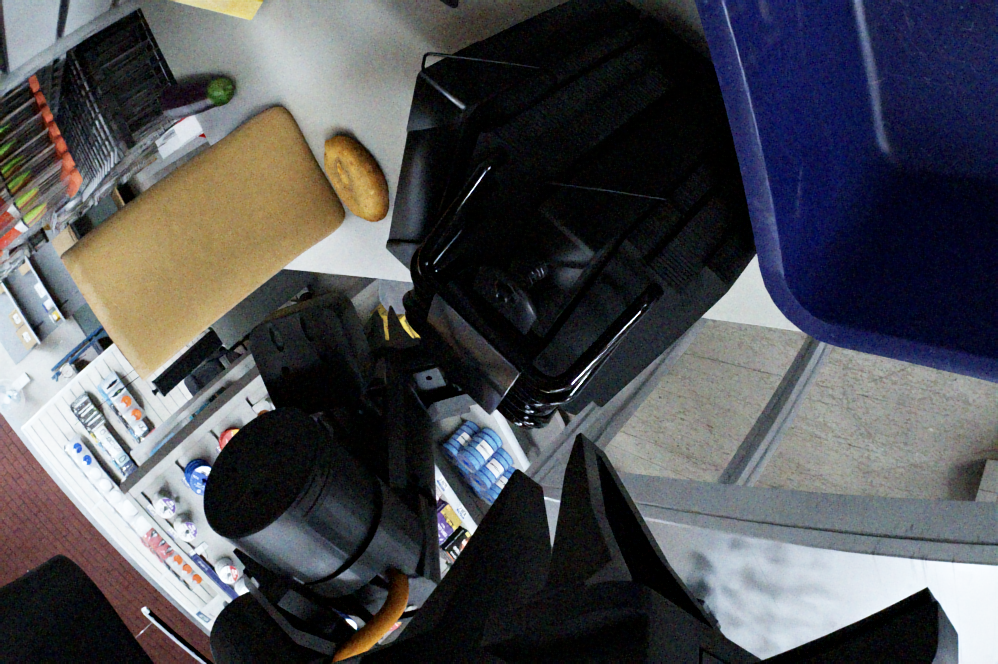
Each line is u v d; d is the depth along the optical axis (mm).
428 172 264
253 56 562
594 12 268
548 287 235
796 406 1013
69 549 5924
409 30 398
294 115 581
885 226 210
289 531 221
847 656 73
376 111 486
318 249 750
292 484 223
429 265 236
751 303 354
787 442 1699
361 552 243
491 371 239
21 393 5481
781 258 188
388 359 306
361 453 308
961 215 194
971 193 200
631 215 218
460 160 253
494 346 229
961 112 193
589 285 294
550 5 312
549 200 211
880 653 68
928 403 1248
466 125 232
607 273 230
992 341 150
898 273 189
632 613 85
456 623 142
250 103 631
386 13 400
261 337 277
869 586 384
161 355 527
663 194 229
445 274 278
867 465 1512
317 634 261
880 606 387
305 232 606
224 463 250
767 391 1638
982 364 150
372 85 467
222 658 257
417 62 415
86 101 767
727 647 95
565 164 225
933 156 215
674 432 2065
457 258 286
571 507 140
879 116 224
